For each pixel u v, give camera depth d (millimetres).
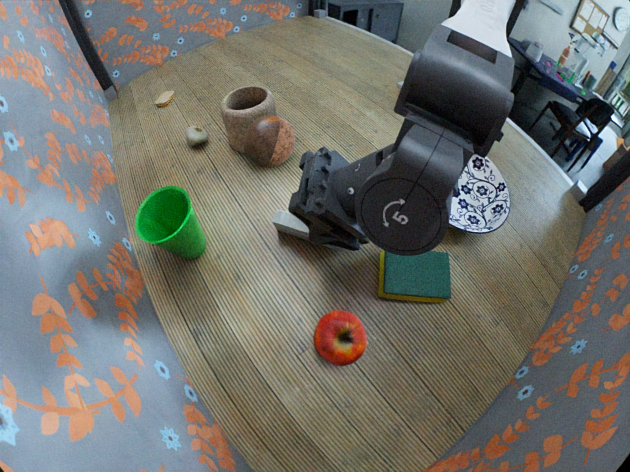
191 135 445
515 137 511
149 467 109
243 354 305
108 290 233
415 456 231
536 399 180
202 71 637
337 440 250
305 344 312
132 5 459
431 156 116
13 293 90
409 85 151
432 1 1380
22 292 100
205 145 479
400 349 306
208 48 727
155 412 173
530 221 394
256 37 749
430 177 118
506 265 354
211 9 644
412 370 291
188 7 588
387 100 546
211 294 343
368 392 281
